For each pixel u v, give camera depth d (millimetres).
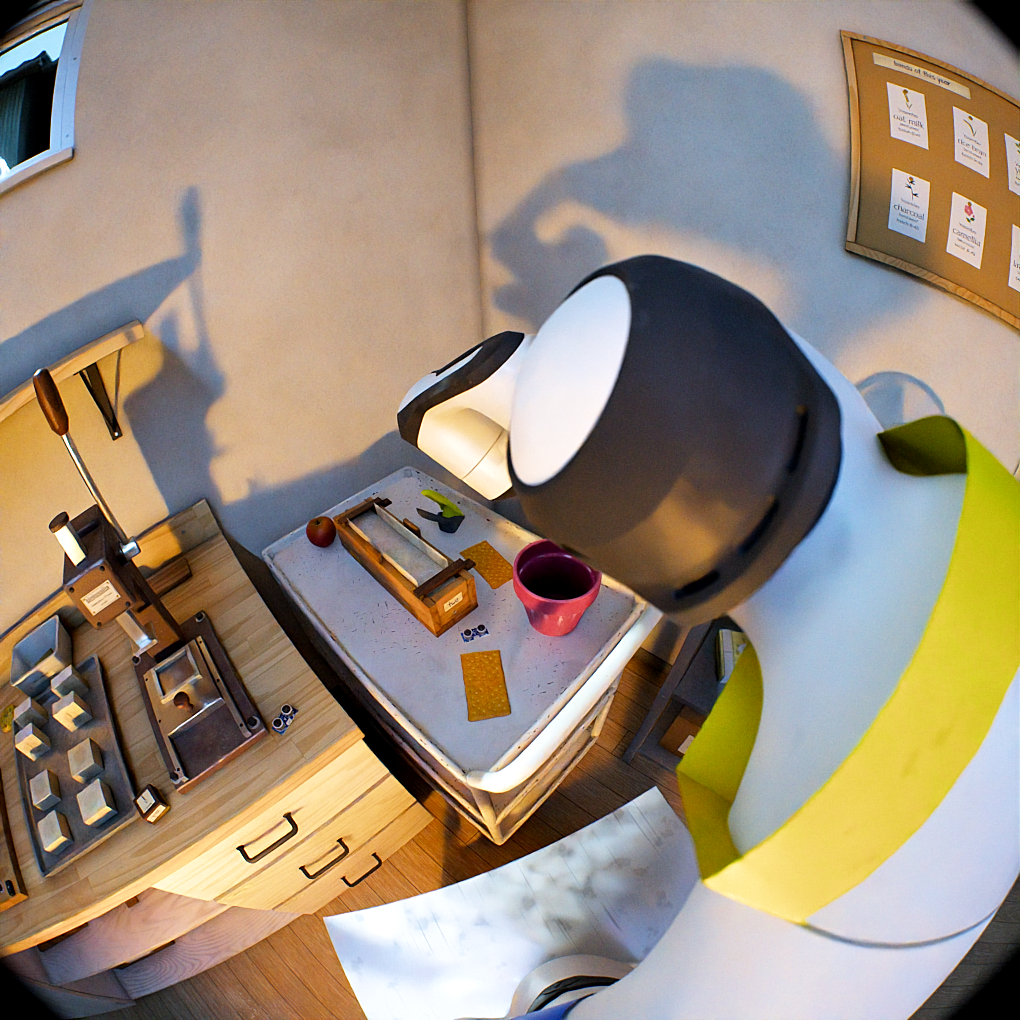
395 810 766
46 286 363
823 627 77
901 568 63
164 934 341
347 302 886
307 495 1018
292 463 951
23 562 468
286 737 480
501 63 693
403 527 805
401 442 1191
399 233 896
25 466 441
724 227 653
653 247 779
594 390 98
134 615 432
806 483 71
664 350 86
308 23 422
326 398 955
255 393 810
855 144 368
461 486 1467
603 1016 64
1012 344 322
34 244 303
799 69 344
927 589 56
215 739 445
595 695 457
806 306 624
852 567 75
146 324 564
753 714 123
